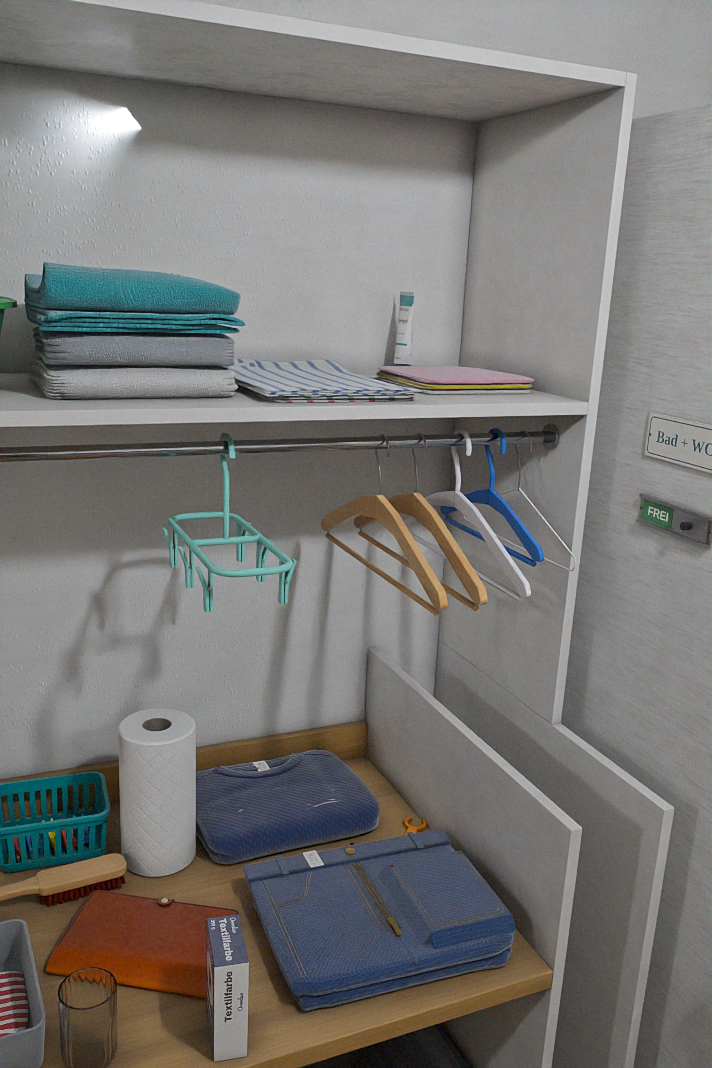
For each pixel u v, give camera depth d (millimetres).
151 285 1141
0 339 1356
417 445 1331
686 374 1269
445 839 1463
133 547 1521
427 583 1208
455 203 1588
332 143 1475
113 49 1154
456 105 1420
